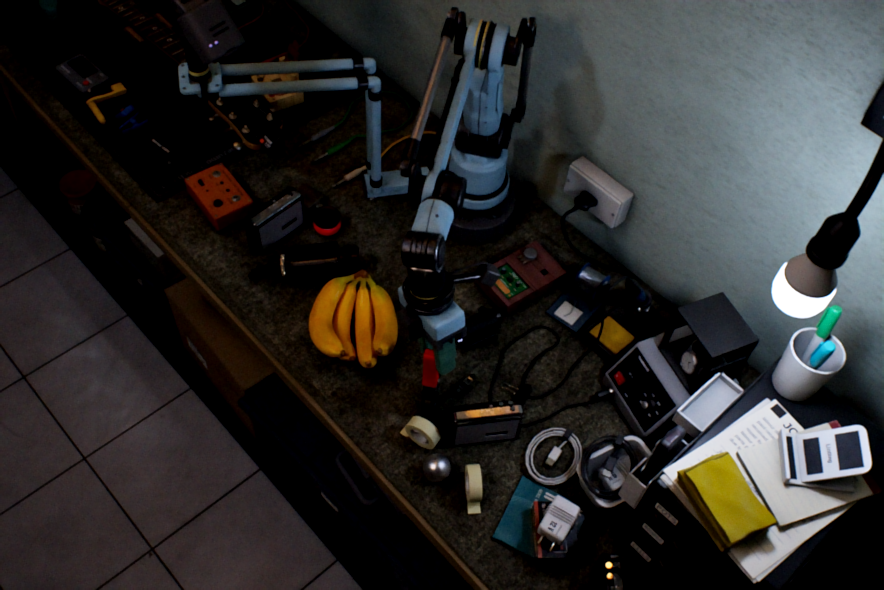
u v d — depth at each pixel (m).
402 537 1.737
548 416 1.425
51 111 1.770
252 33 1.942
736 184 1.321
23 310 2.433
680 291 1.549
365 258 1.600
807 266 0.948
